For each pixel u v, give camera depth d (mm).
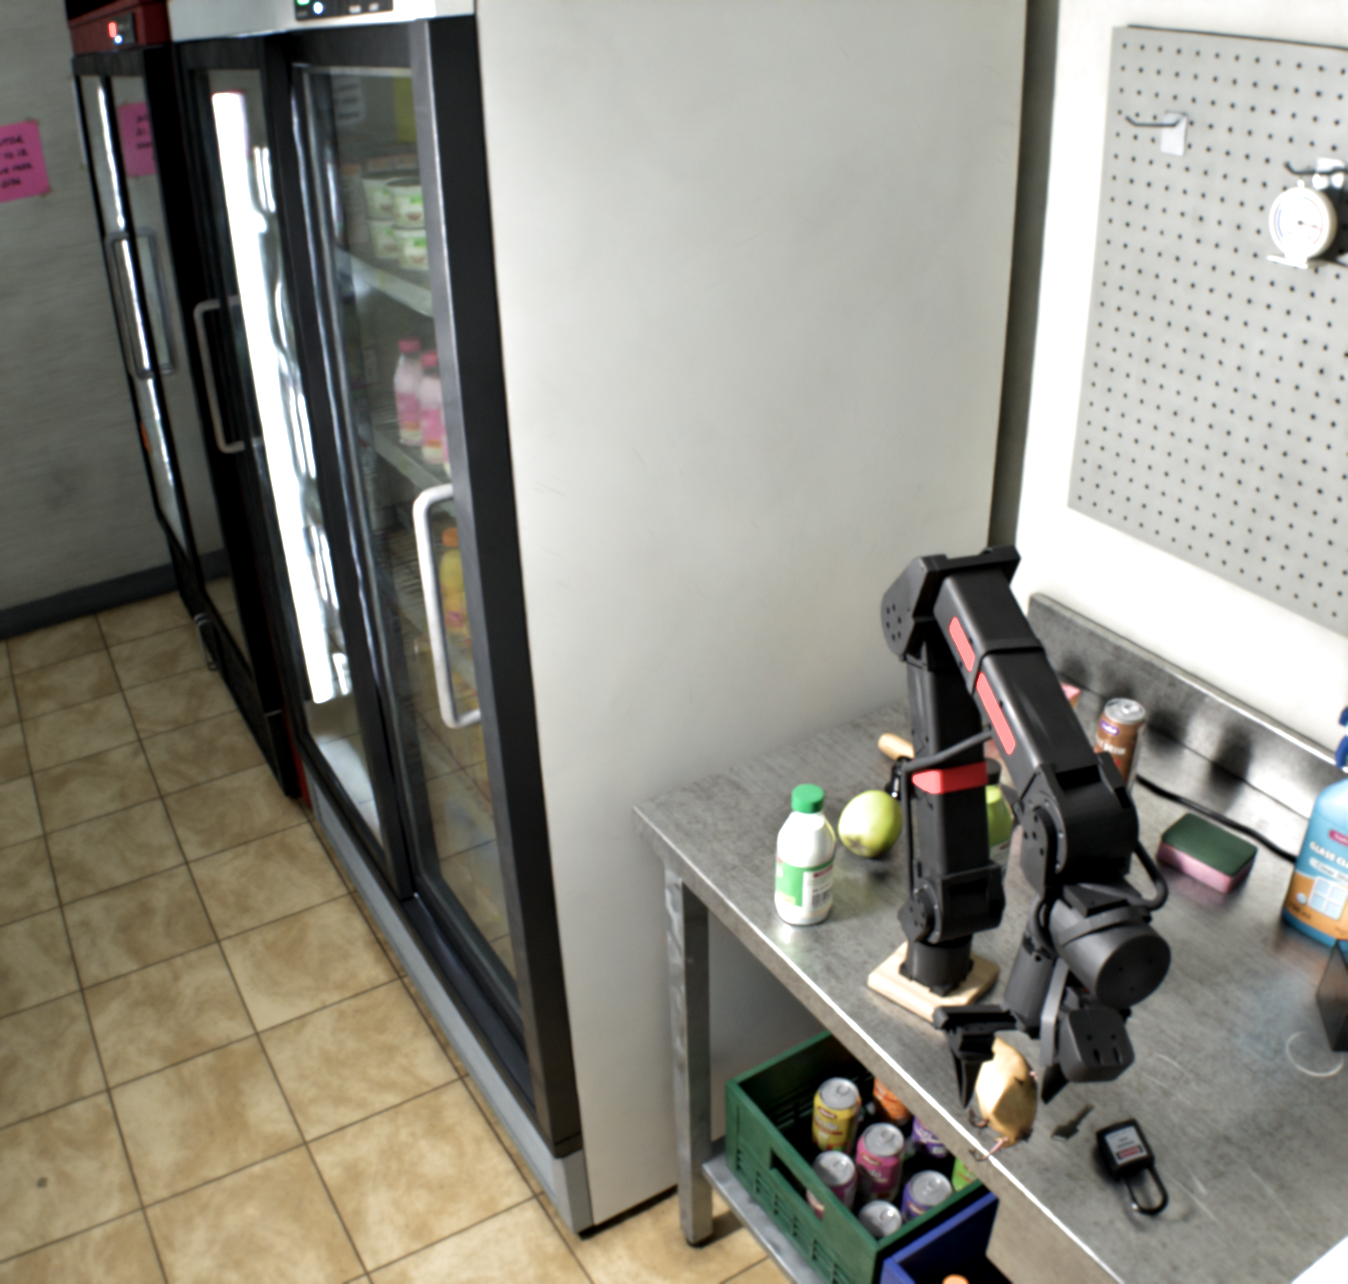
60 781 2986
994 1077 944
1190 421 1338
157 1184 1928
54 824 2826
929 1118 1038
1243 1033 1071
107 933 2488
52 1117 2044
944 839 1038
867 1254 1395
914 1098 1051
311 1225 1871
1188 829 1292
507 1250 1837
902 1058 1073
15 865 2685
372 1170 1972
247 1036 2239
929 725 1022
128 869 2678
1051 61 1369
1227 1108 996
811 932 1224
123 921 2522
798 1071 1688
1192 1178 936
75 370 3469
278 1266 1799
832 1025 1145
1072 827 809
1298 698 1341
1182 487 1376
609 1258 1823
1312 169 1063
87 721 3237
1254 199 1173
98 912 2547
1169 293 1308
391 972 2396
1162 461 1391
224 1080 2141
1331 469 1194
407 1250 1834
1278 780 1369
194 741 3142
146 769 3031
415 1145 2021
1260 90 1122
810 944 1208
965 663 935
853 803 1314
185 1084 2129
